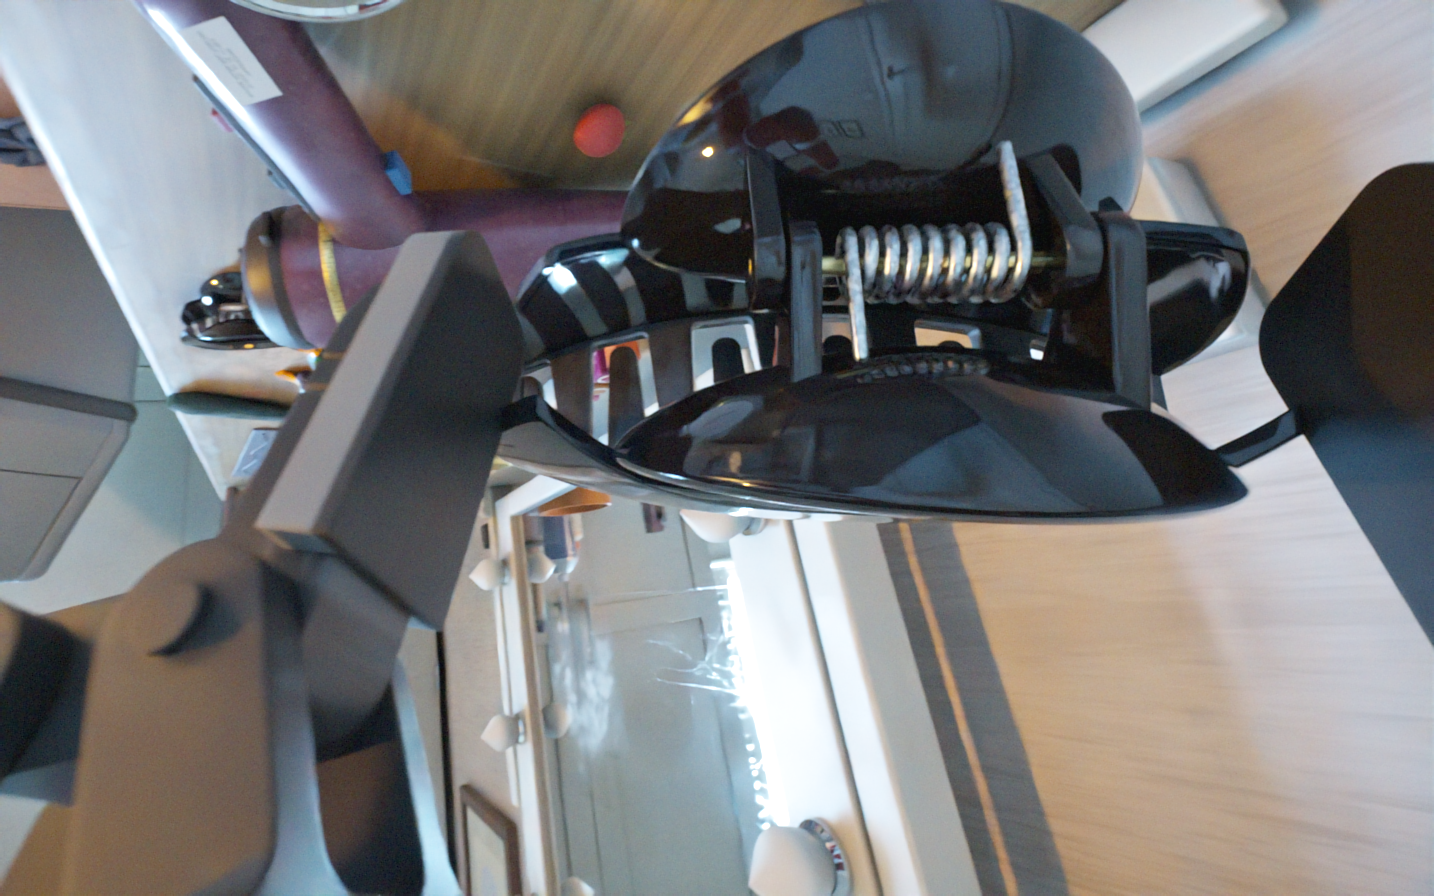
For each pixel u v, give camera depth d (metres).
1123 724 0.307
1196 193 0.280
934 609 0.397
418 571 0.058
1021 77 0.051
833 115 0.054
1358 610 0.240
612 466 0.067
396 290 0.063
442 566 0.062
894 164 0.053
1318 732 0.249
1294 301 0.056
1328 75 0.249
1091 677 0.319
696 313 0.095
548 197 0.325
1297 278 0.056
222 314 0.391
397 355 0.057
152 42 0.238
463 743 1.455
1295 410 0.055
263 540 0.052
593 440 0.067
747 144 0.058
